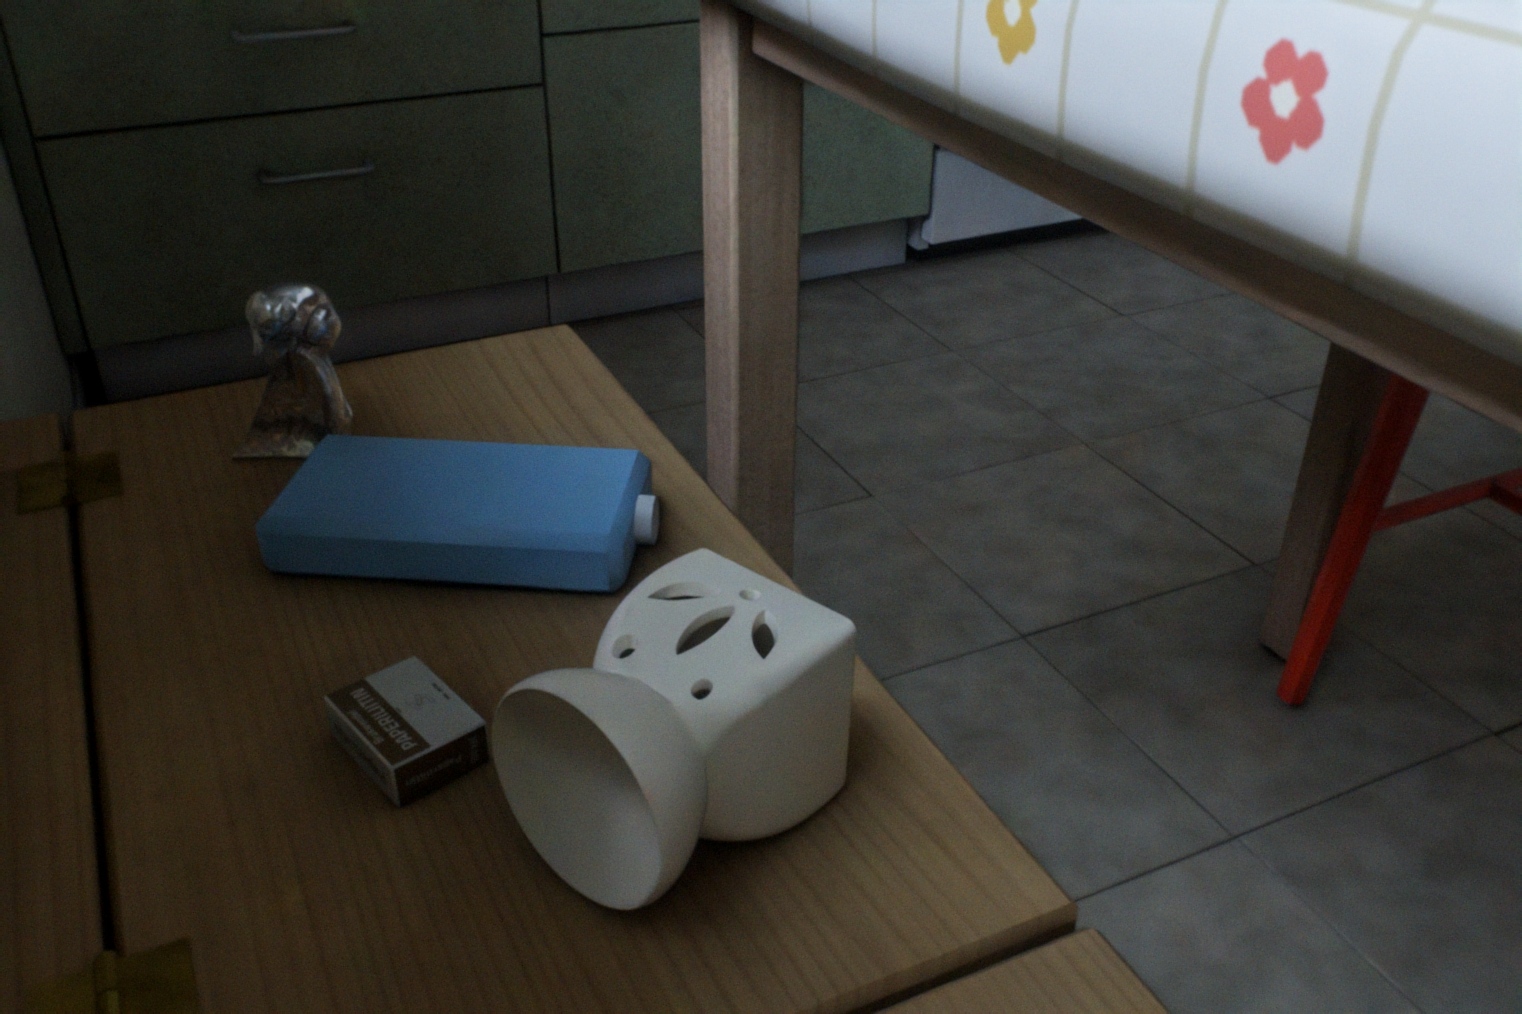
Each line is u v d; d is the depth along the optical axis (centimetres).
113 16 150.5
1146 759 119.1
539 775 47.8
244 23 156.5
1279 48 35.0
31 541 65.6
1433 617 137.4
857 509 154.7
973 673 129.3
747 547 65.5
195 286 168.0
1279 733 122.0
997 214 216.3
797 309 86.0
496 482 64.3
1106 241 230.0
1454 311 32.3
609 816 47.6
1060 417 174.5
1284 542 126.7
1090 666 130.2
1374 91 32.7
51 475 70.8
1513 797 115.1
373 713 51.7
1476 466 164.1
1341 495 120.0
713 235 84.0
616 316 201.8
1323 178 34.6
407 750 49.9
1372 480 111.8
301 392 71.4
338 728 52.5
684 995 43.1
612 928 45.4
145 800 50.5
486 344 85.4
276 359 69.9
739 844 48.7
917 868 47.8
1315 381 184.2
